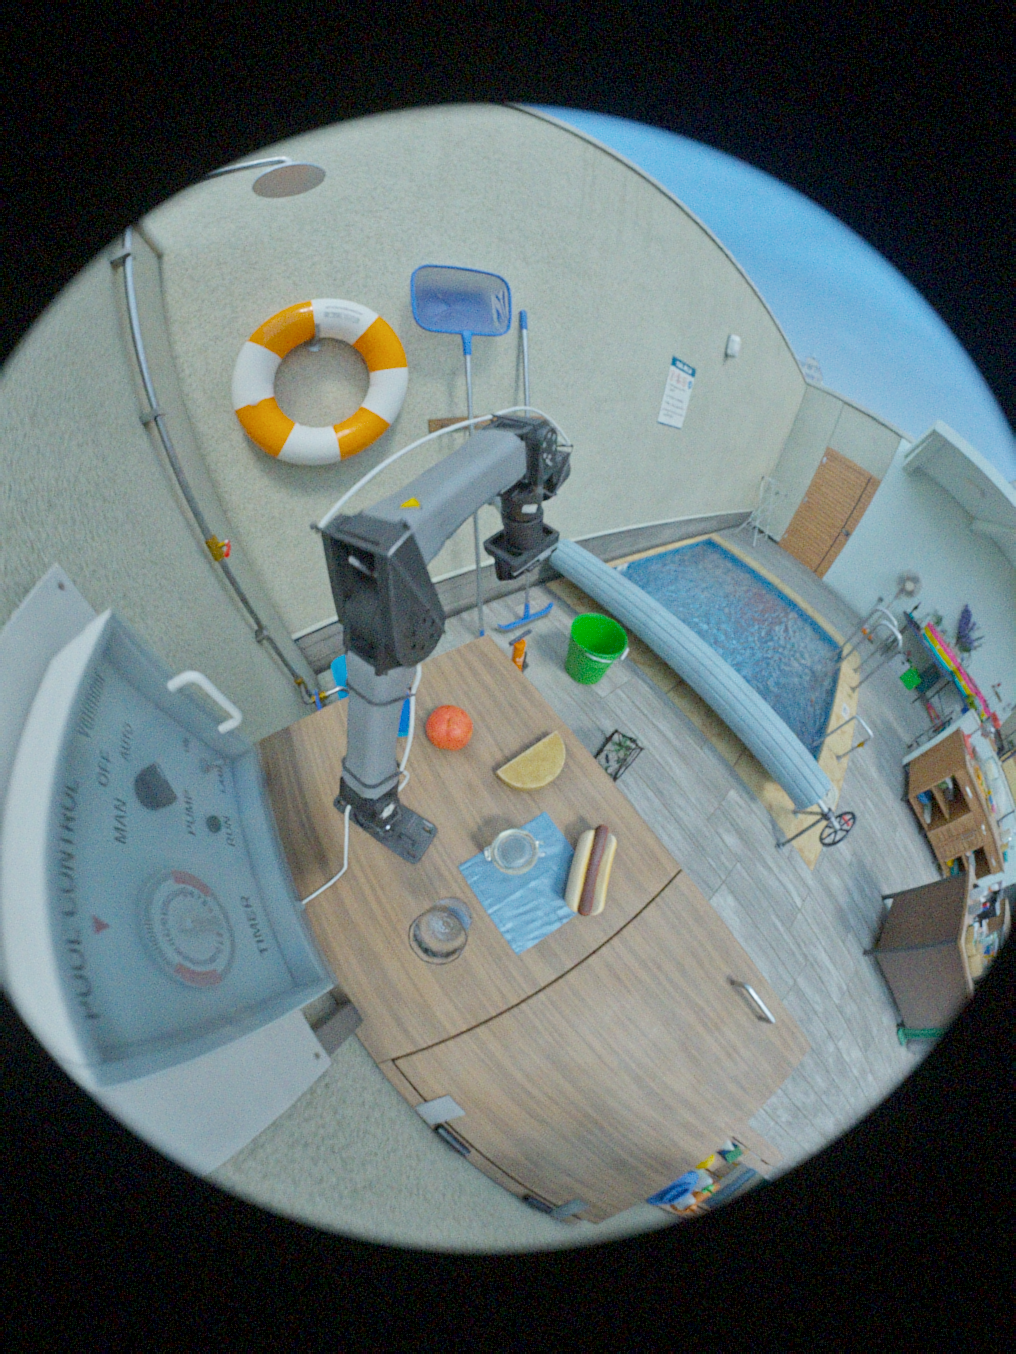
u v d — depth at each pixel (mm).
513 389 1012
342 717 581
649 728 1528
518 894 399
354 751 318
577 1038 244
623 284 626
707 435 1808
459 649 699
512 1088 188
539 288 614
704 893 983
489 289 567
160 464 336
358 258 319
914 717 1500
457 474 214
